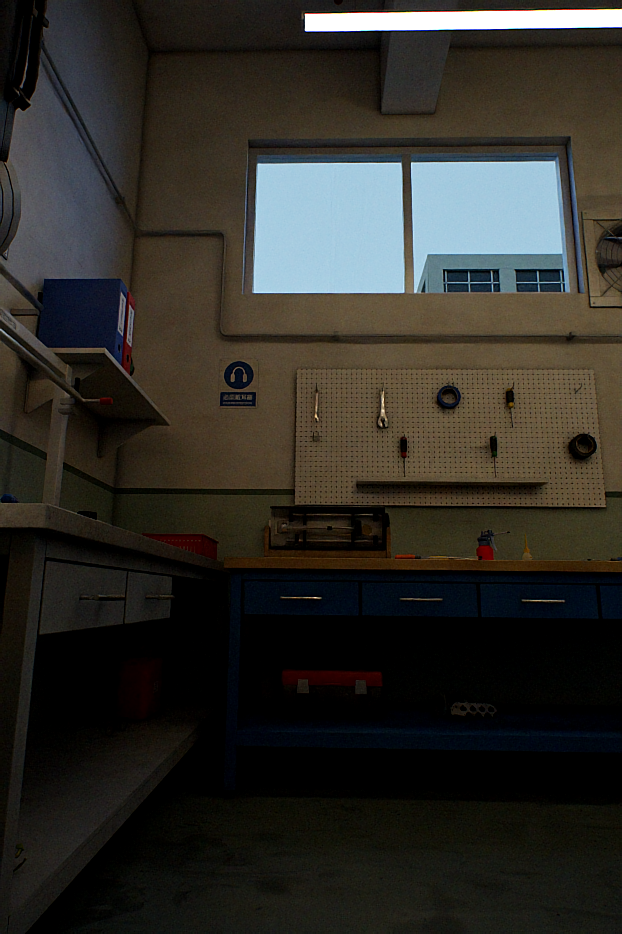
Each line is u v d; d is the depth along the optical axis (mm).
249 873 1534
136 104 3353
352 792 2180
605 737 2104
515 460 2996
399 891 1450
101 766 1674
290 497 3011
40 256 2243
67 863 1094
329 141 3454
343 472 3006
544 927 1298
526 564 2208
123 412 2741
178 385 3148
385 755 2696
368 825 1867
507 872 1557
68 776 1579
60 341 2201
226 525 2990
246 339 3192
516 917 1338
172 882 1482
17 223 399
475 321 3180
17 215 393
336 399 3085
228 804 2039
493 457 3002
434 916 1338
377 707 2355
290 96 3497
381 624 2874
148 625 2900
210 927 1283
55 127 2360
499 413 3048
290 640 2869
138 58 3384
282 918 1322
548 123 3416
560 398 3056
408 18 2234
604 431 3040
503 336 3122
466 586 2224
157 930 1269
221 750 2749
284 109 3480
